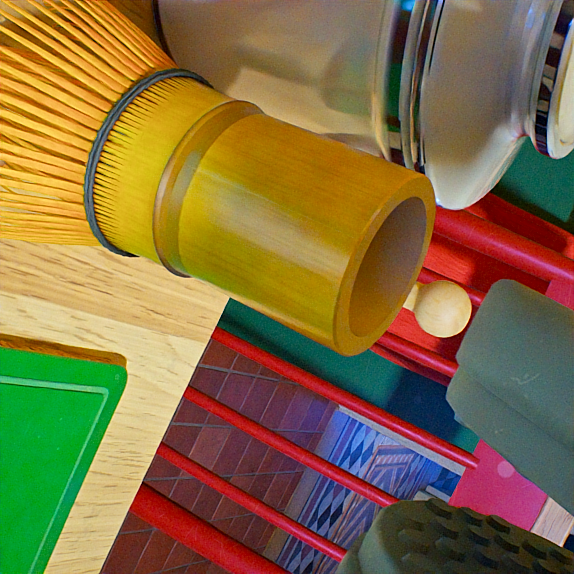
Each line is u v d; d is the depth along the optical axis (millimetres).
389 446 3617
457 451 686
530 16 168
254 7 184
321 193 105
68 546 279
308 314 107
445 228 691
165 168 114
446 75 164
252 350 742
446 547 64
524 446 50
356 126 191
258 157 111
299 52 183
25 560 248
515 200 917
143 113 118
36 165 123
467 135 182
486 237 677
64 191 124
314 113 197
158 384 288
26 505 237
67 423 239
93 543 293
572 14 160
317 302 105
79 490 261
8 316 209
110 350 255
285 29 182
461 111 174
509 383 53
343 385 958
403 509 68
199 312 292
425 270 705
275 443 729
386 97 172
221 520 2355
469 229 682
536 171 913
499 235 675
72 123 120
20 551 244
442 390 910
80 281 229
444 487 5369
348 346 113
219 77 210
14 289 207
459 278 841
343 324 108
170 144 115
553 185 902
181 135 115
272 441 730
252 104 125
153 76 122
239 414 745
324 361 974
